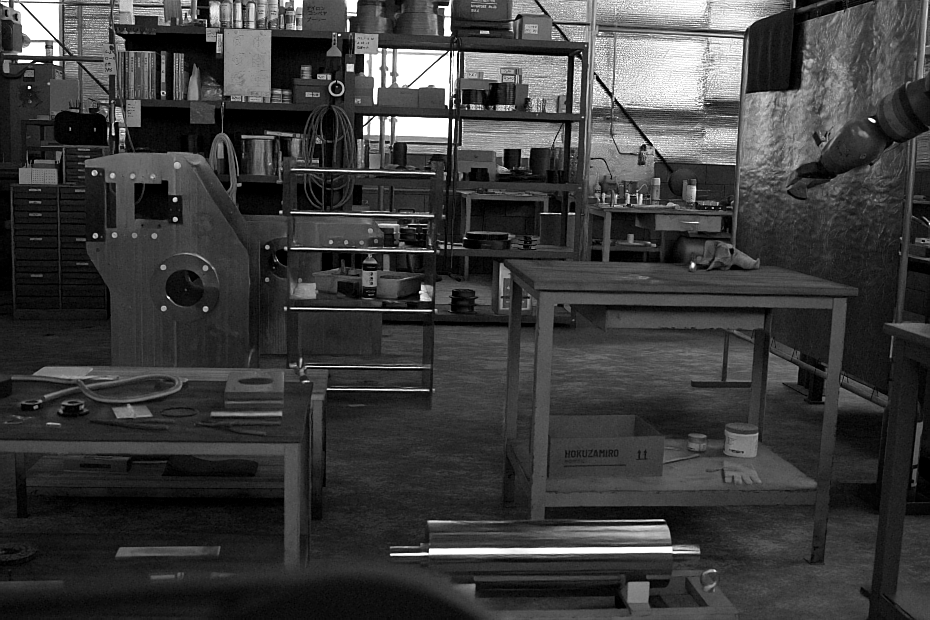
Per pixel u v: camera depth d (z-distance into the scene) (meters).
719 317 3.010
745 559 3.092
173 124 7.386
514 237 10.087
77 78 10.017
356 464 3.939
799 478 3.148
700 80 10.596
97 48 9.995
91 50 9.992
